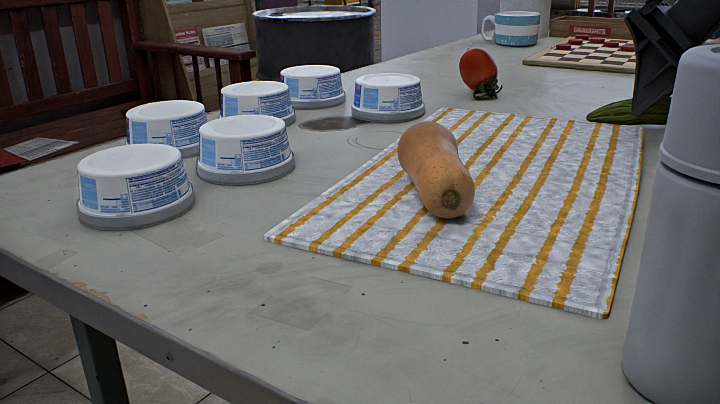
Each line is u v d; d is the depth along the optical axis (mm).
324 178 615
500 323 374
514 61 1199
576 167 616
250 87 810
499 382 323
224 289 419
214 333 371
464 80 924
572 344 352
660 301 287
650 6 691
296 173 630
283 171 621
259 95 762
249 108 765
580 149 669
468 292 408
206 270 444
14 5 2096
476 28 2843
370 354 348
